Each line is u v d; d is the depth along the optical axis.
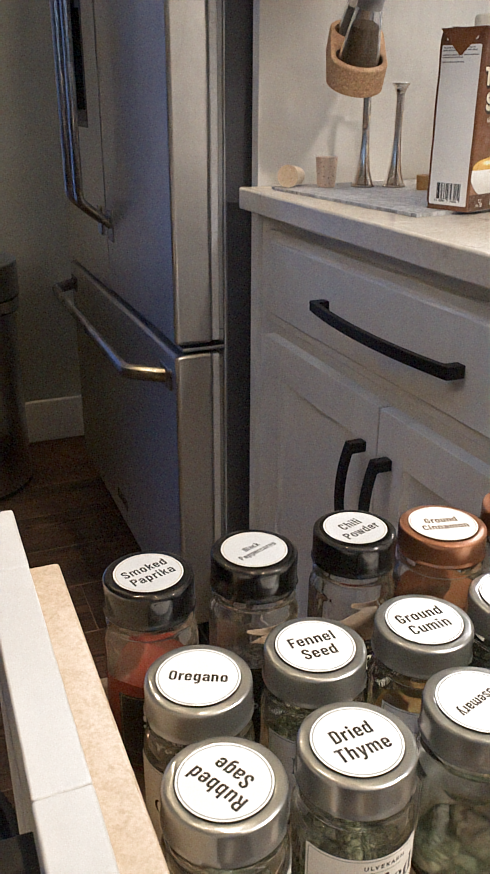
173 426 1.399
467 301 0.784
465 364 0.792
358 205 1.003
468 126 0.890
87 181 1.762
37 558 1.960
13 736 0.310
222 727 0.318
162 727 0.320
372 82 1.000
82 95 1.867
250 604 0.375
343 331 0.943
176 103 1.180
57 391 2.600
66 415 2.626
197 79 1.179
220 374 1.378
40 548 2.004
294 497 1.258
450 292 0.810
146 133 1.296
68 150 1.605
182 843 0.270
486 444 0.789
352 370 1.051
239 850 0.265
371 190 1.133
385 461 0.946
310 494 1.200
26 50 2.212
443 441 0.865
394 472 0.948
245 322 1.351
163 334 1.381
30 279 2.440
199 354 1.344
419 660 0.351
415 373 0.876
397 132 1.144
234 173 1.251
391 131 1.275
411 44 1.235
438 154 0.927
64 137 1.595
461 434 0.850
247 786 0.280
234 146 1.235
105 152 1.571
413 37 1.232
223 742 0.300
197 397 1.369
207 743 0.299
